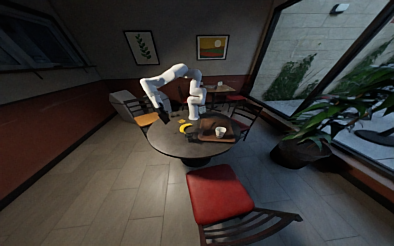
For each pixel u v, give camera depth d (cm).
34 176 122.8
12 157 109.6
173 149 78.0
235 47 223.5
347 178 116.8
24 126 120.0
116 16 175.0
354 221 88.1
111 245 79.5
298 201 101.2
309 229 84.6
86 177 127.0
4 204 101.6
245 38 213.8
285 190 109.8
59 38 171.3
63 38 174.6
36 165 125.6
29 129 123.5
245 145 168.0
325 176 121.8
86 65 205.7
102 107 234.5
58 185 119.4
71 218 93.9
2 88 108.5
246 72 265.0
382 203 96.5
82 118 187.1
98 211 97.8
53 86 151.1
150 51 213.4
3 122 106.7
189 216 93.2
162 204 101.5
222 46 219.0
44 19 152.4
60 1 158.6
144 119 167.8
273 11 182.6
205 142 83.8
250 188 112.3
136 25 185.0
